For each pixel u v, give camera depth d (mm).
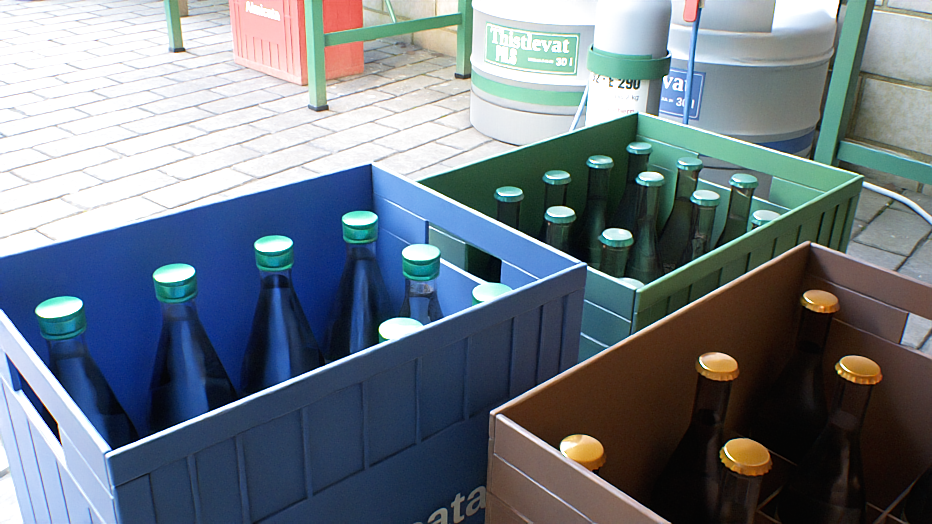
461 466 656
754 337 795
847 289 793
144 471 473
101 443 466
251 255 796
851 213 974
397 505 623
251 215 781
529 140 1885
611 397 657
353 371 548
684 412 750
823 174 993
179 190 1636
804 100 1570
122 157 1790
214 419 491
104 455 461
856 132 1774
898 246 1498
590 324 766
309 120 2023
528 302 637
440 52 2617
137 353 756
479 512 692
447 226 782
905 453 796
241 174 1716
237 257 787
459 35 2324
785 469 799
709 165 1591
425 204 798
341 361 541
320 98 2074
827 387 835
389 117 2055
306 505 564
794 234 895
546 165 1057
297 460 549
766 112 1545
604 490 508
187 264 757
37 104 2076
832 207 932
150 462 474
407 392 592
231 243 778
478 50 1913
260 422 514
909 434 788
